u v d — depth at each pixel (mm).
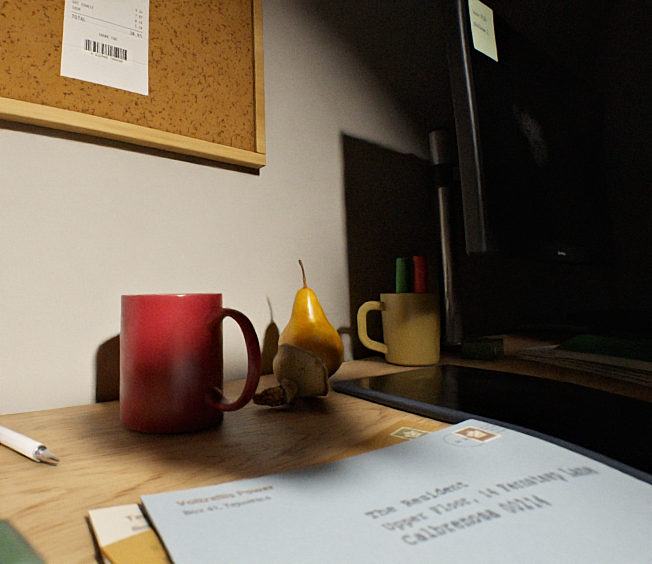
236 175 521
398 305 534
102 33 417
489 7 472
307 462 239
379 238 683
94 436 286
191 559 133
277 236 553
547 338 731
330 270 607
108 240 419
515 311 994
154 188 454
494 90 457
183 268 466
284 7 602
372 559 135
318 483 195
